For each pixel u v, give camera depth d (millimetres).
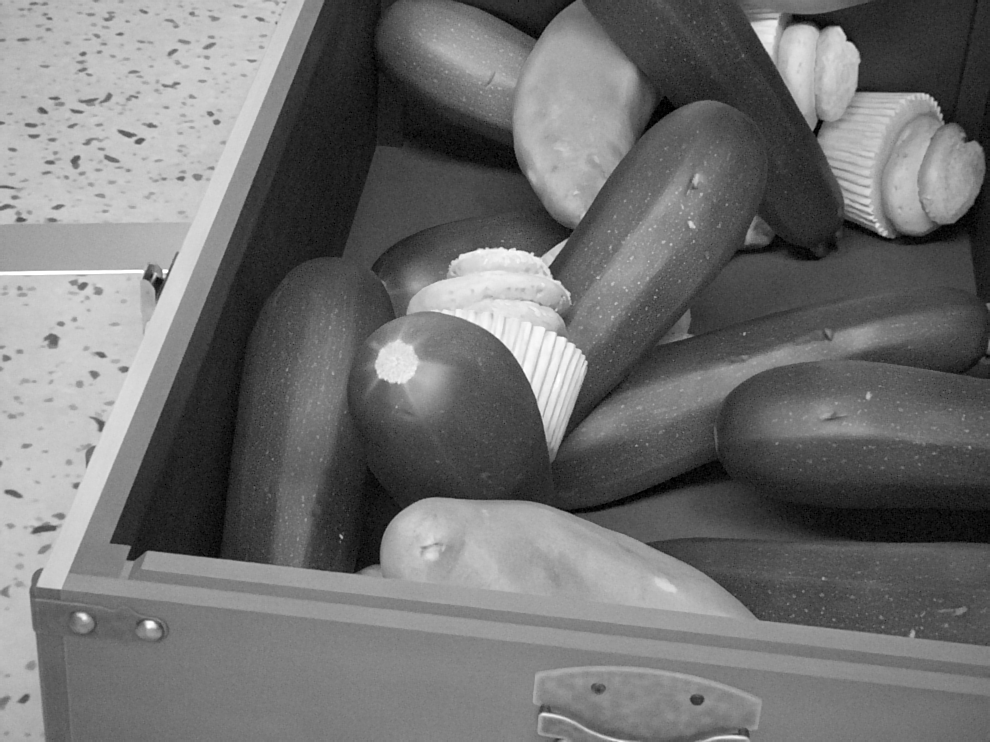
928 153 925
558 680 495
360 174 962
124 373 868
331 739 515
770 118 876
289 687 507
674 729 500
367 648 498
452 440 583
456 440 584
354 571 762
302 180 795
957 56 966
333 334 695
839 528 795
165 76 1076
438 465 589
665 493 807
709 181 746
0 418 839
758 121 873
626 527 790
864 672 489
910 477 723
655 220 742
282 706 511
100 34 1109
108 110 1044
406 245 845
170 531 619
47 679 515
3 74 1069
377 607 498
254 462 682
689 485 812
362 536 778
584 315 738
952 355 777
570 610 496
